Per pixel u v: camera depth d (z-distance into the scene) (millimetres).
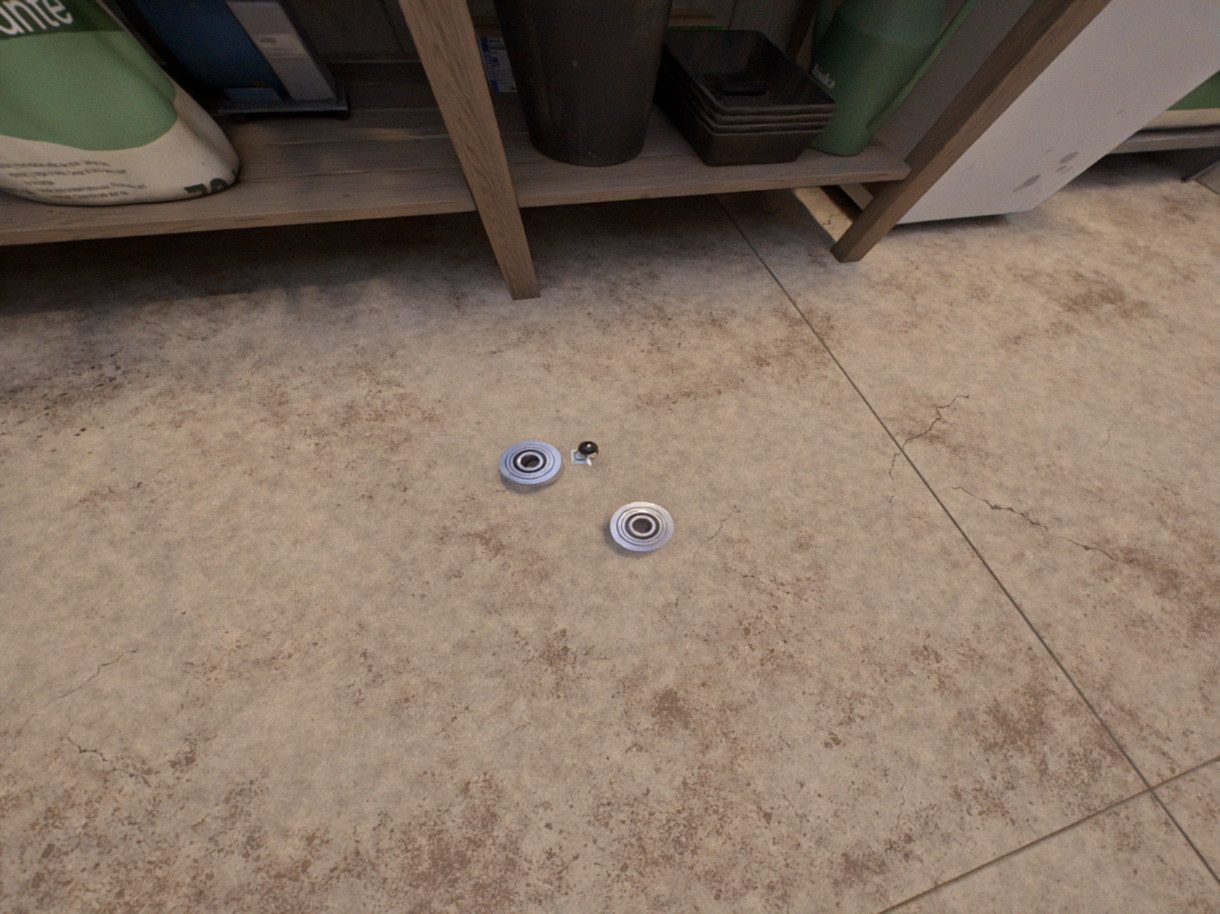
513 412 592
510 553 502
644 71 443
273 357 600
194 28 435
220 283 655
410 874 367
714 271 766
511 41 420
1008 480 610
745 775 421
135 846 361
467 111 382
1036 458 633
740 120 494
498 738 417
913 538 555
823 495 573
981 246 873
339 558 483
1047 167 741
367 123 545
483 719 424
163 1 418
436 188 495
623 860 383
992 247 874
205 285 650
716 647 473
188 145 409
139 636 431
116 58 343
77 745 388
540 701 435
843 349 703
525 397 606
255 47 460
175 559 468
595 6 367
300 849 369
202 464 520
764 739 436
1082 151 719
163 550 471
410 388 596
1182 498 622
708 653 470
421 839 378
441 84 356
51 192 406
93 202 425
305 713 413
